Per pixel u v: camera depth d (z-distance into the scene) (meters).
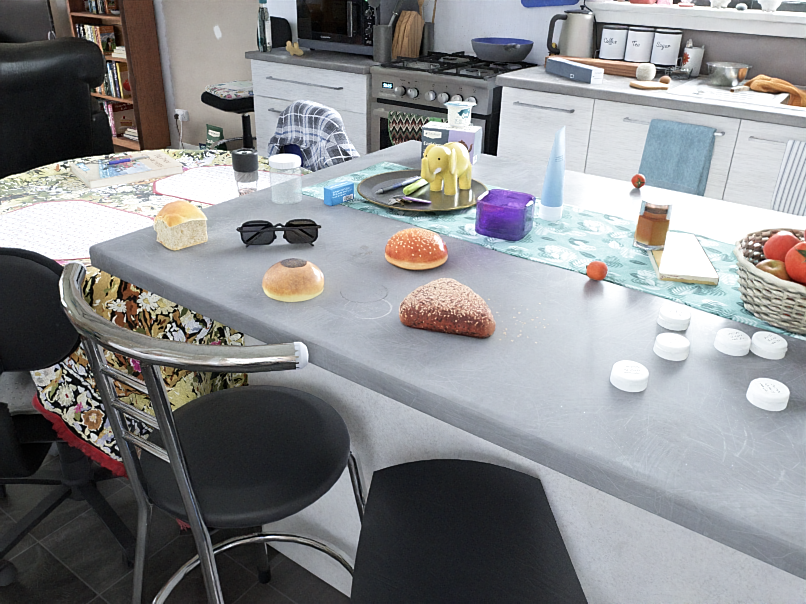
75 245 1.523
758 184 2.270
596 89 2.453
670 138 2.341
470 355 0.847
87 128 3.811
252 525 0.998
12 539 1.602
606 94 2.436
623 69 2.708
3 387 1.482
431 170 1.348
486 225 1.253
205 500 1.000
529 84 2.593
